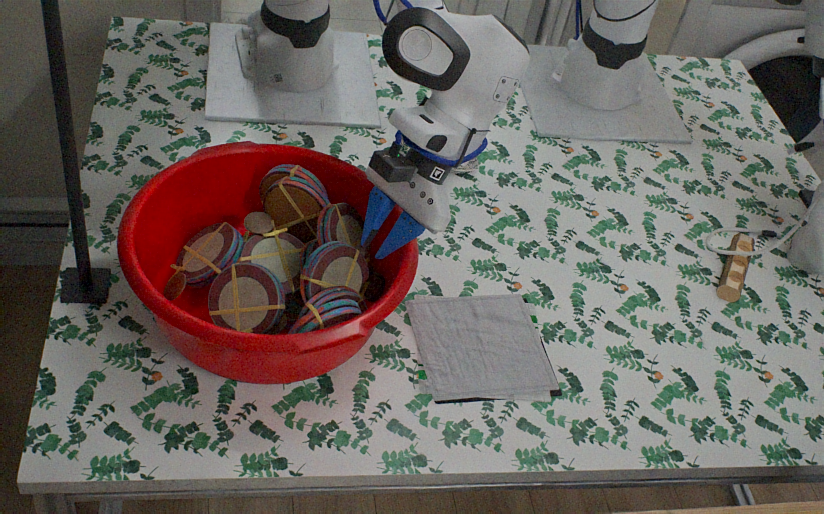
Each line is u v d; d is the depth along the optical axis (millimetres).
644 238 1555
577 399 1281
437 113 1162
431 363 1283
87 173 1460
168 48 1745
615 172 1677
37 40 1953
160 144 1539
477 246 1477
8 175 2185
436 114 1162
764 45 2319
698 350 1385
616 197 1624
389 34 1146
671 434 1262
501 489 1226
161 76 1677
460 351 1307
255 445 1149
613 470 1208
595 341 1366
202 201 1352
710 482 1281
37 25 1929
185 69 1704
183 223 1341
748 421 1300
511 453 1199
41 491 1083
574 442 1227
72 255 1331
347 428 1188
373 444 1177
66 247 1340
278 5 1590
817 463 1264
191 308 1288
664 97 1870
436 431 1206
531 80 1840
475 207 1546
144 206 1235
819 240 1471
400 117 1139
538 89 1820
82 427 1130
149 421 1151
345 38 1847
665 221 1597
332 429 1184
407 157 1199
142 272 1141
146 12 1945
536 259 1476
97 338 1231
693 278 1501
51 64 1031
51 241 2282
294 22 1599
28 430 1116
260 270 1232
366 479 1150
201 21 1961
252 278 1233
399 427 1202
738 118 1875
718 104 1902
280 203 1327
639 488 2175
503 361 1306
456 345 1314
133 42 1741
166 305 1106
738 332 1426
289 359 1155
